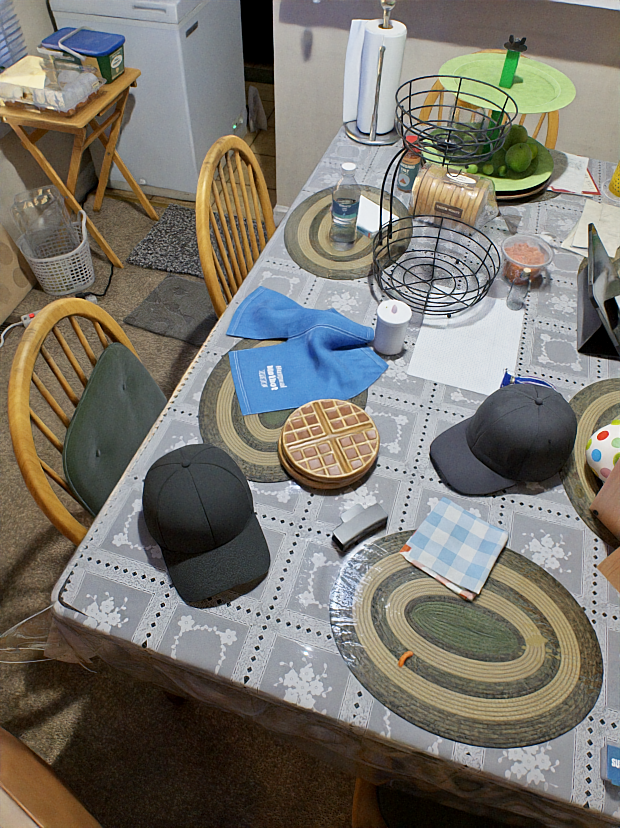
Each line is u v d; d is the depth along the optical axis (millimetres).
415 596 934
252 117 3295
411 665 870
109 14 2293
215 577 914
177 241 2698
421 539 985
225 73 2826
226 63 2811
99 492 1149
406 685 852
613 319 1243
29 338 995
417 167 1580
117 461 1209
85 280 2465
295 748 1472
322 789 1418
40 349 1034
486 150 1651
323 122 2370
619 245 1504
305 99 2316
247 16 3638
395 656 877
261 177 1652
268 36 3699
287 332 1254
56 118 2056
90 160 2915
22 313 2398
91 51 2115
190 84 2492
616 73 1975
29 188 2524
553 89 1520
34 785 963
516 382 1193
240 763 1448
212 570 917
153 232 2727
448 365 1241
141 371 1328
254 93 3197
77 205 2383
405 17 2011
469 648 886
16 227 2499
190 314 2407
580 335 1283
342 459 1047
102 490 1157
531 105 1459
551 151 1787
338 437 1071
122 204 2878
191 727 1495
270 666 867
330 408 1110
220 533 918
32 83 2082
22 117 2068
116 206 2867
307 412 1105
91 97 2142
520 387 1045
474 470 1050
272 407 1155
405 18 2013
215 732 1489
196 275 2549
